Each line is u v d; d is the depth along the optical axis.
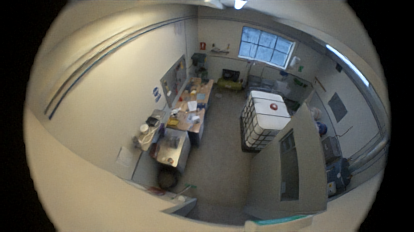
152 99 1.620
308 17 0.386
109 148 0.891
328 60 1.800
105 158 0.828
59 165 0.128
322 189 0.475
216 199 2.192
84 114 0.554
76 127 0.477
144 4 0.654
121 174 1.072
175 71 2.148
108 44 0.569
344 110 1.400
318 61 2.259
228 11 2.130
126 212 0.241
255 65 3.245
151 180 1.866
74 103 0.432
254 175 2.183
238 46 3.003
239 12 2.083
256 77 3.552
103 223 0.103
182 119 2.333
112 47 0.650
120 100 0.982
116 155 1.000
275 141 1.649
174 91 2.250
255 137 2.240
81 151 0.527
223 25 2.536
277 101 2.368
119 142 1.047
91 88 0.580
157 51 1.392
